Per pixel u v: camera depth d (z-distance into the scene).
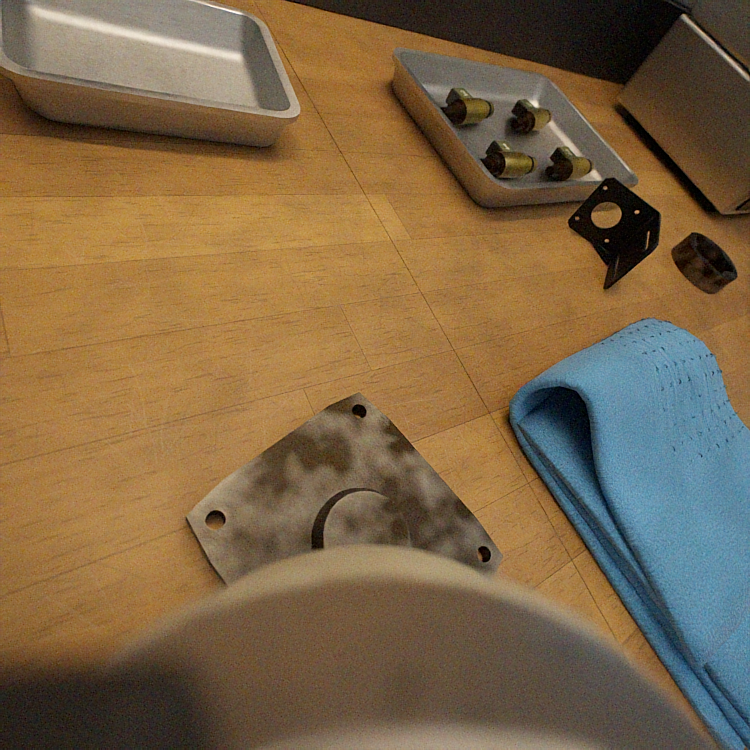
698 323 0.376
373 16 0.412
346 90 0.337
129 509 0.150
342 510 0.165
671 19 0.581
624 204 0.337
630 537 0.200
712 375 0.271
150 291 0.192
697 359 0.262
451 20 0.449
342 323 0.225
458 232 0.302
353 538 0.161
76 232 0.192
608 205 0.421
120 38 0.261
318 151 0.286
